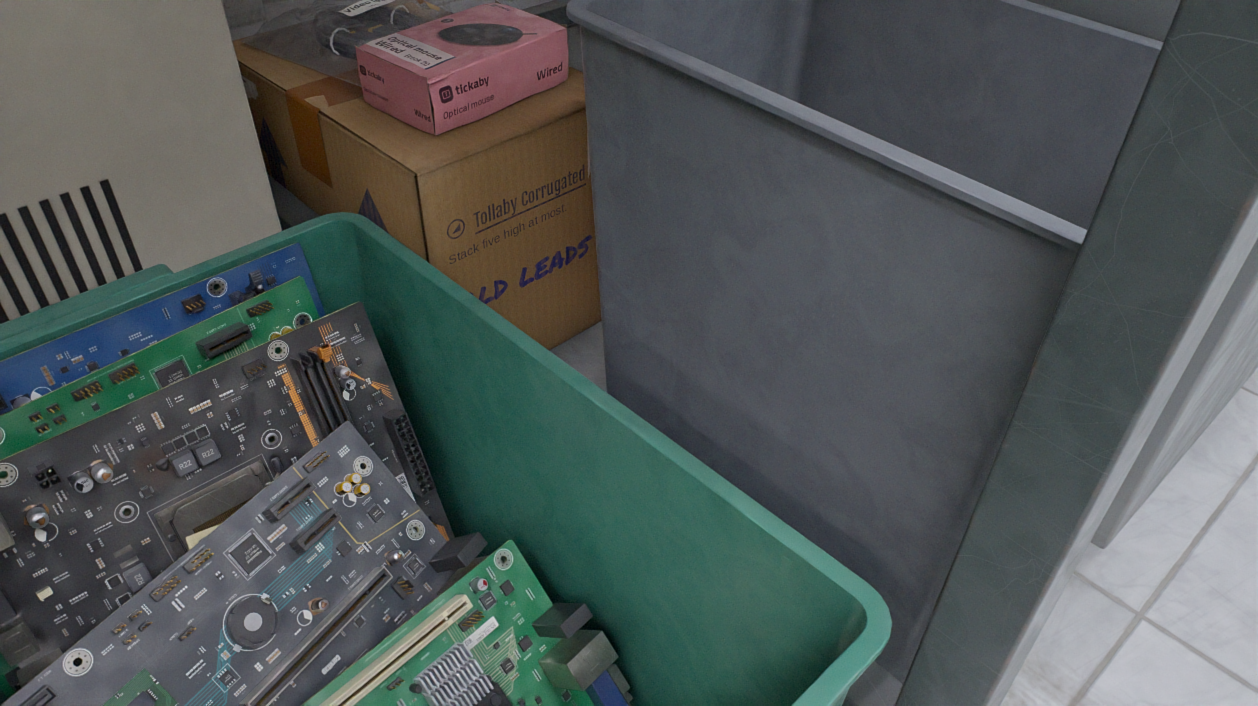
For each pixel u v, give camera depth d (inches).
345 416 19.80
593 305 32.67
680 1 19.17
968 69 19.22
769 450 19.04
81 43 20.92
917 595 17.47
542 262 29.56
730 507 14.99
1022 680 22.81
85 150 22.07
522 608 19.32
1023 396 10.82
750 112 15.00
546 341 31.73
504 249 28.05
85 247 23.14
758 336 17.57
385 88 26.10
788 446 18.46
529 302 30.06
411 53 25.80
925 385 14.80
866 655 12.84
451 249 26.47
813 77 22.30
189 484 18.16
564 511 19.47
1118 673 23.02
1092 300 9.64
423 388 22.27
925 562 16.84
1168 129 8.37
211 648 16.55
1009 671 13.51
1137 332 9.43
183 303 19.29
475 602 18.77
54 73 20.82
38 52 20.40
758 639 16.03
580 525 19.20
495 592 19.06
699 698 18.54
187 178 24.21
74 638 17.23
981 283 13.06
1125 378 9.75
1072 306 9.84
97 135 22.10
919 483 15.98
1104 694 22.57
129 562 17.65
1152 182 8.68
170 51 22.39
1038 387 10.60
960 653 13.61
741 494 15.07
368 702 17.18
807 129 14.23
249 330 19.03
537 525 20.76
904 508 16.60
